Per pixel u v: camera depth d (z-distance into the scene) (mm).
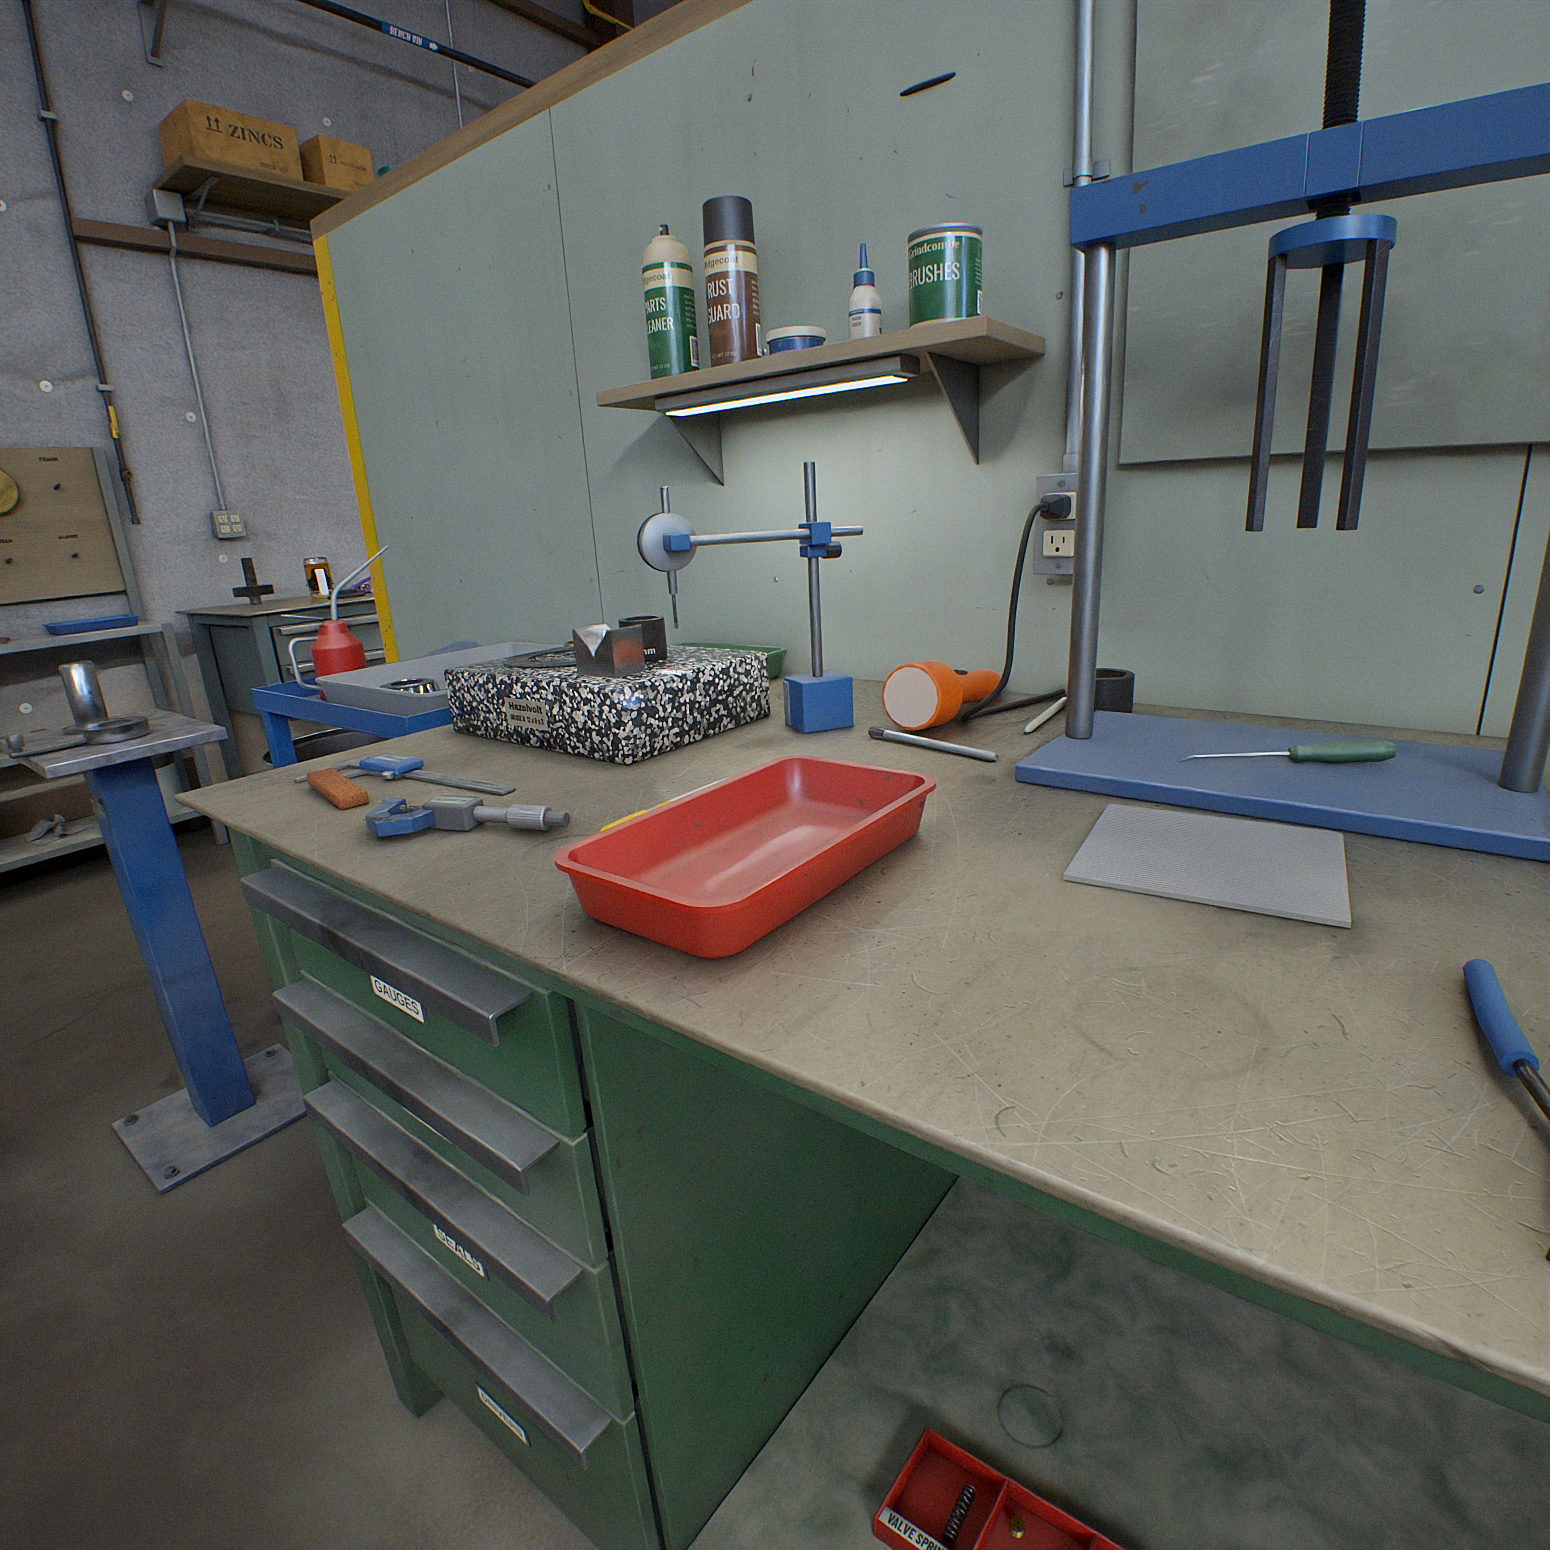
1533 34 588
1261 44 693
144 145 2885
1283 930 435
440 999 555
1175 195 582
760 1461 810
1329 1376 848
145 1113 1622
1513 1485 726
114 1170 1484
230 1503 935
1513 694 732
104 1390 1072
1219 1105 312
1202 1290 962
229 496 3314
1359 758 635
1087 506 691
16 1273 1259
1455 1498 722
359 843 637
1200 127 739
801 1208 816
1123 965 413
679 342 1066
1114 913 465
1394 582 766
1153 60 745
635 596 1388
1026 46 820
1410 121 492
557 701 840
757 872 540
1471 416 683
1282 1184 273
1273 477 802
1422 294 679
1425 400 699
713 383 984
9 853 2713
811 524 827
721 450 1196
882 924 469
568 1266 621
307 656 2997
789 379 932
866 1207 937
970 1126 311
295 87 3250
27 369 2742
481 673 914
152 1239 1327
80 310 2822
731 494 1210
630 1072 588
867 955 437
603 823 652
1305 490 629
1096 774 653
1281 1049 342
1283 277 557
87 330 2848
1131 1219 268
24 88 2584
